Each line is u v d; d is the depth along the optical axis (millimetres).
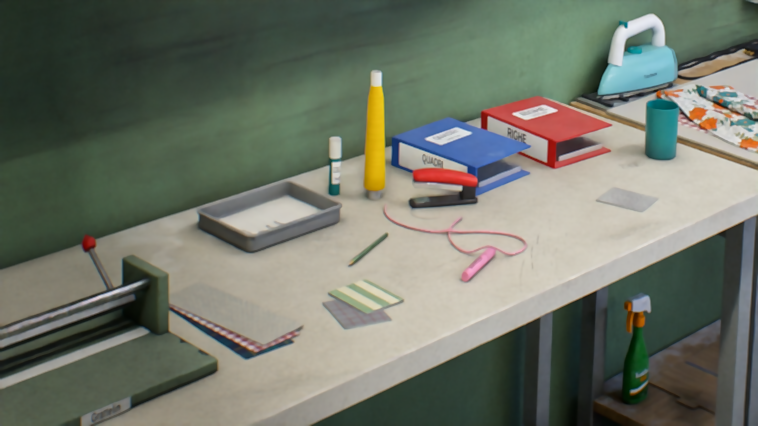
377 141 3439
